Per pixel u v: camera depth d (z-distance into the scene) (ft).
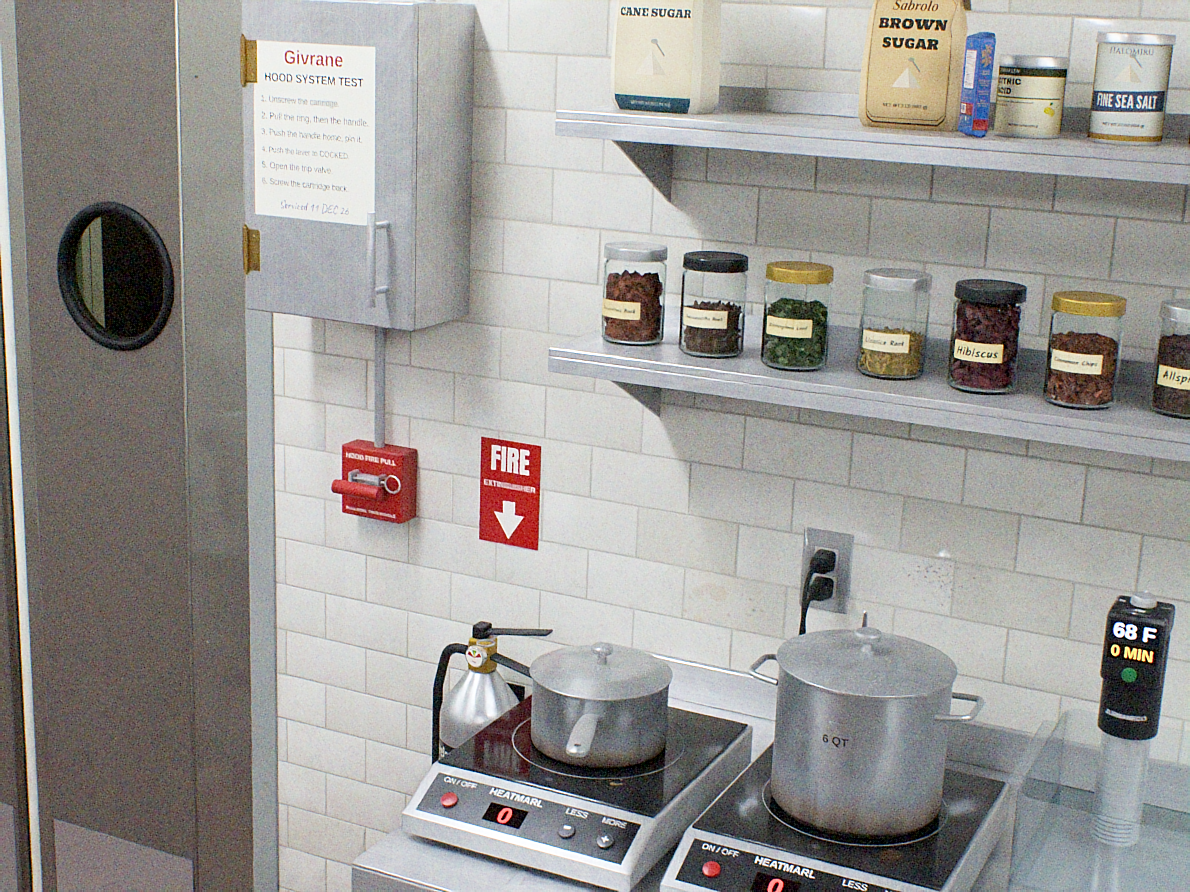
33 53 9.449
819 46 7.253
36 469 10.113
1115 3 6.702
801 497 7.734
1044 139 6.409
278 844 9.562
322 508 8.930
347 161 7.776
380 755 9.114
